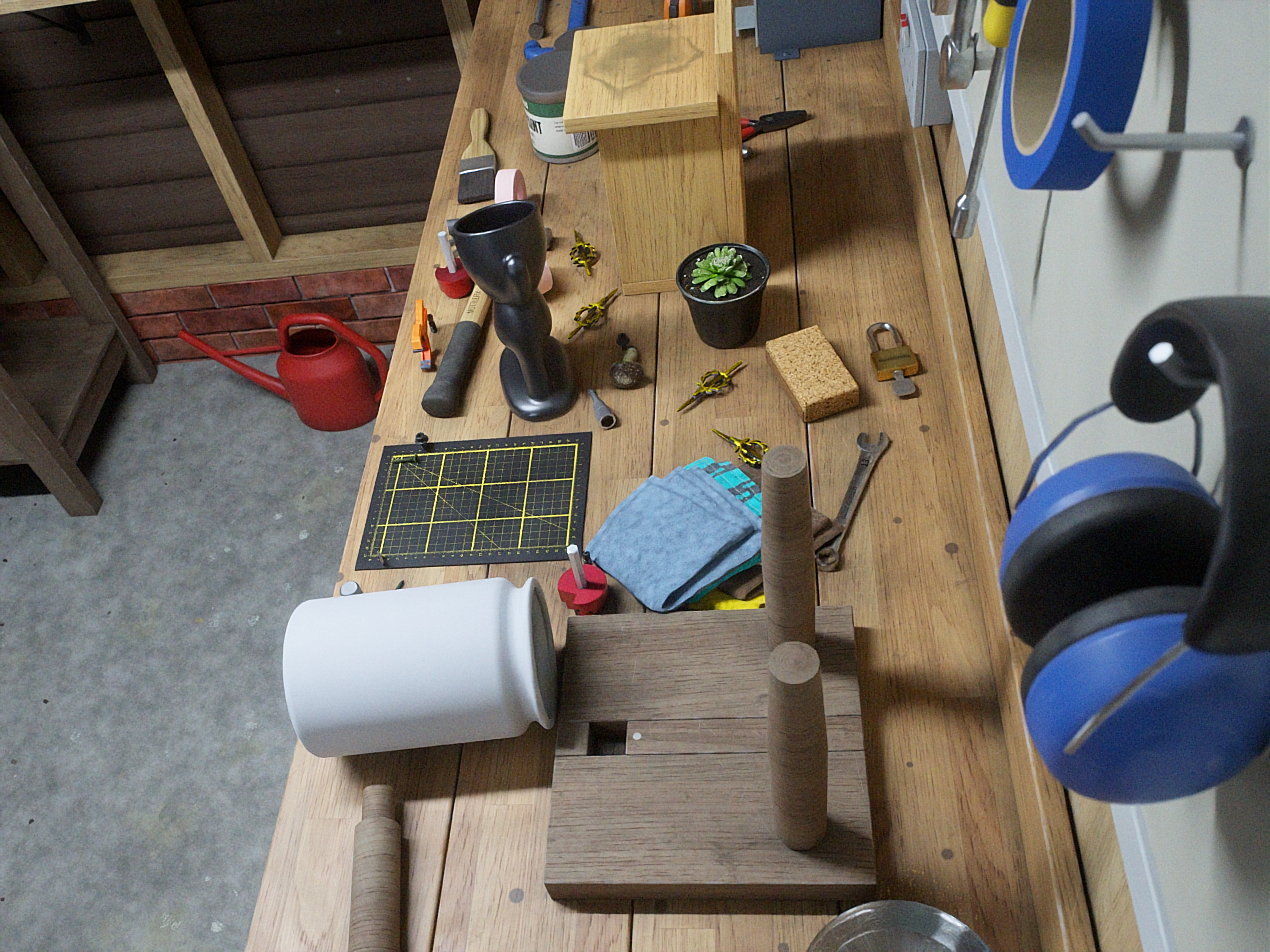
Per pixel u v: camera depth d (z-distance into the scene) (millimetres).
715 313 1254
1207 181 443
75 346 2722
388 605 980
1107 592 439
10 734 2294
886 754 966
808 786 803
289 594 2394
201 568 2484
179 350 2911
